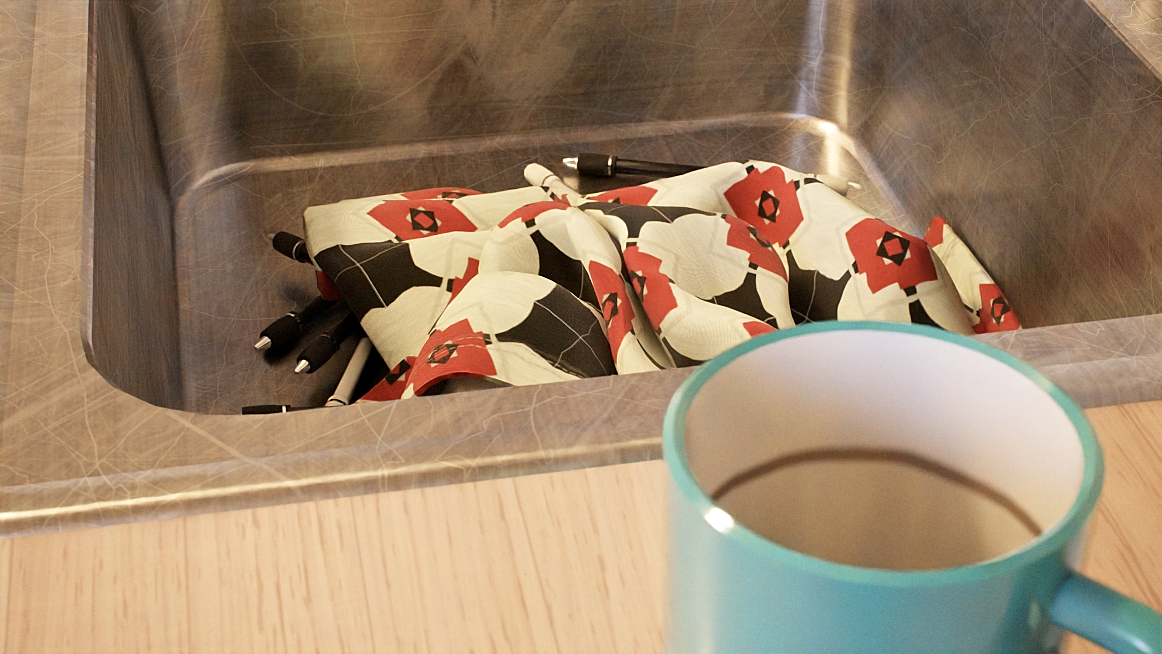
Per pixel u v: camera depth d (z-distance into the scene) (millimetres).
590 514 507
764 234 899
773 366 405
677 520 369
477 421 536
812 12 1014
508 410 540
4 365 557
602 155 992
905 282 832
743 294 831
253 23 967
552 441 526
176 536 500
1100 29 754
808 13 1015
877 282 833
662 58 1018
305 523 504
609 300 798
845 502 429
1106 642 354
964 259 884
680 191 892
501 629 471
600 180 993
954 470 416
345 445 527
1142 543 497
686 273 819
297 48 978
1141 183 728
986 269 872
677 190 893
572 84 1015
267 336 864
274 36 973
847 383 413
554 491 515
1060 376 550
